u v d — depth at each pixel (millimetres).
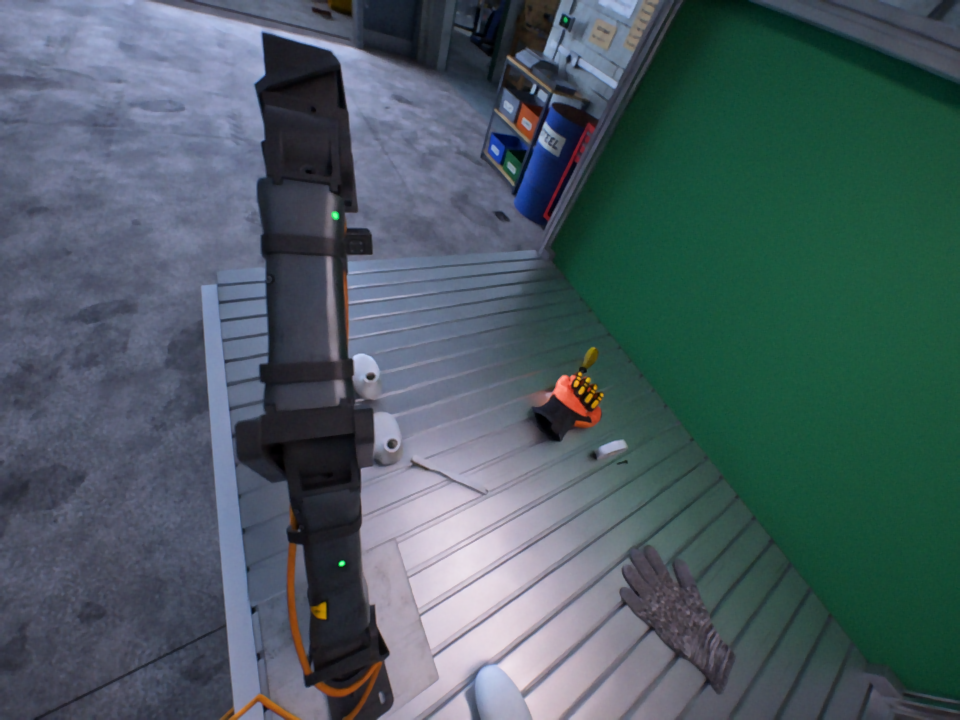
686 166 757
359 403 679
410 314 851
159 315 1521
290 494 266
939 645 567
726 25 637
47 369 1258
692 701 537
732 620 630
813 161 577
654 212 846
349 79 3966
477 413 743
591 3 2682
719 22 645
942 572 547
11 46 2397
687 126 737
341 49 4551
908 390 539
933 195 476
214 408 582
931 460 533
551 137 2656
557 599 563
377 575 494
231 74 3149
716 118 686
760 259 676
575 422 793
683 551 686
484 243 2698
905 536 578
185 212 1940
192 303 1608
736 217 696
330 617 317
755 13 597
